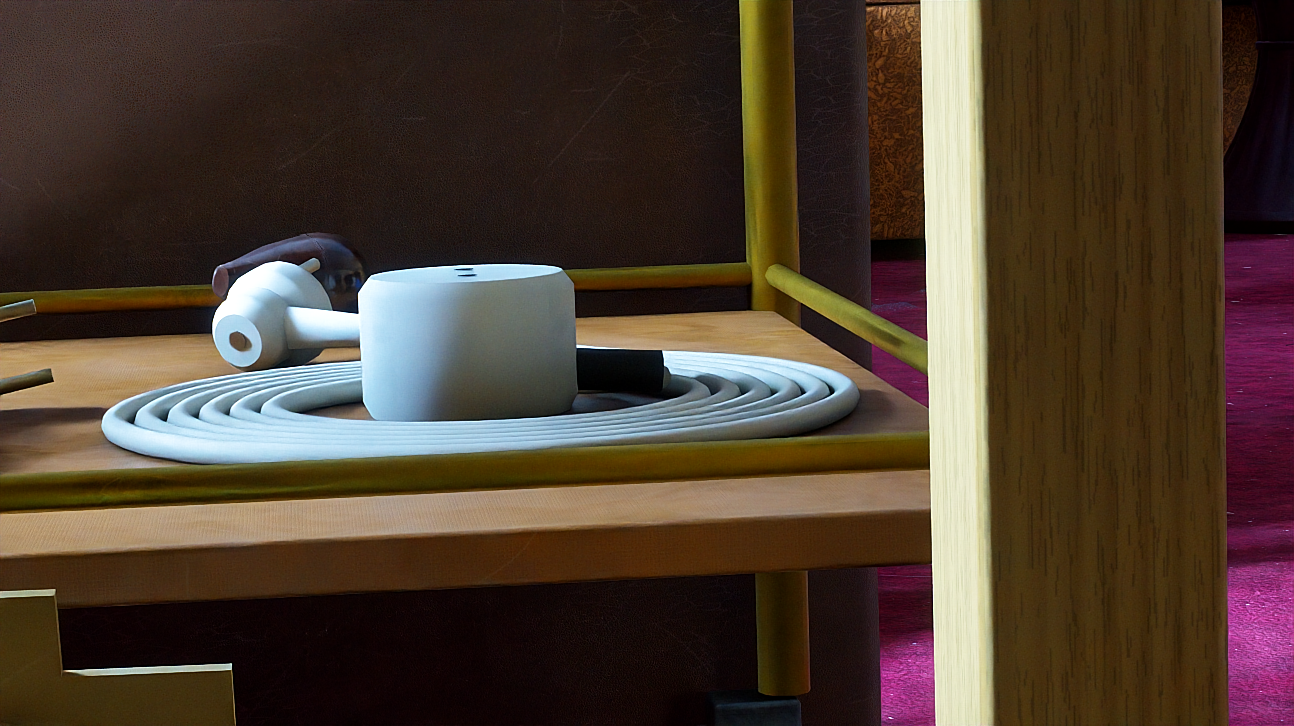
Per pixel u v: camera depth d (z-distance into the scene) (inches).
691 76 43.53
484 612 44.08
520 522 25.56
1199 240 21.65
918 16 141.65
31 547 25.11
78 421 32.75
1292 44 153.11
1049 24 21.37
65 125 42.68
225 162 42.97
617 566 25.39
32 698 19.30
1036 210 21.51
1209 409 21.80
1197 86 21.53
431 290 31.39
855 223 44.08
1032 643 21.85
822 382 32.13
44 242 42.83
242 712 43.86
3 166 42.66
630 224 43.68
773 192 41.55
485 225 43.46
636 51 43.41
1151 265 21.64
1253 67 180.72
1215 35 21.51
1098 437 21.74
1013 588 21.79
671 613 44.37
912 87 142.02
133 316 43.08
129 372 37.04
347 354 38.20
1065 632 21.87
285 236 43.18
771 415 29.67
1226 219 152.85
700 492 26.80
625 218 43.66
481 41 43.16
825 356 36.41
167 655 43.66
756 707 42.19
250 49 42.84
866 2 141.43
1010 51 21.36
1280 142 152.85
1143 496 21.82
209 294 41.09
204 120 42.88
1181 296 21.69
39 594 19.07
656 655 44.41
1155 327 21.69
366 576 25.17
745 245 43.88
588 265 43.68
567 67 43.33
